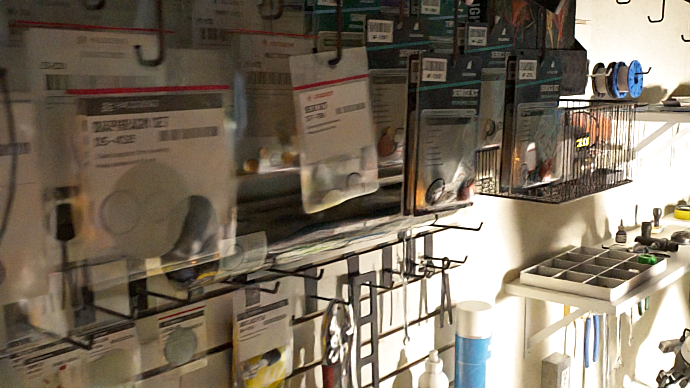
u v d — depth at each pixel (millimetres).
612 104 1260
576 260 1692
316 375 1119
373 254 1192
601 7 1767
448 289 1289
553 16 1371
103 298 841
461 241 1380
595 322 1783
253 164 648
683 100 2114
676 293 2381
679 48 2184
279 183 1024
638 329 2160
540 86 882
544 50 869
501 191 880
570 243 1768
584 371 1903
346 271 1147
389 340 1246
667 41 2107
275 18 658
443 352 1372
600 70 1629
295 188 1048
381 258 1208
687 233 1868
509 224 1544
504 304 1561
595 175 1330
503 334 1571
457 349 1337
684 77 2239
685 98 2110
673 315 2381
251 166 646
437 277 1333
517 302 1603
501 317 1557
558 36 1393
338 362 1062
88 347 665
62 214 523
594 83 1626
